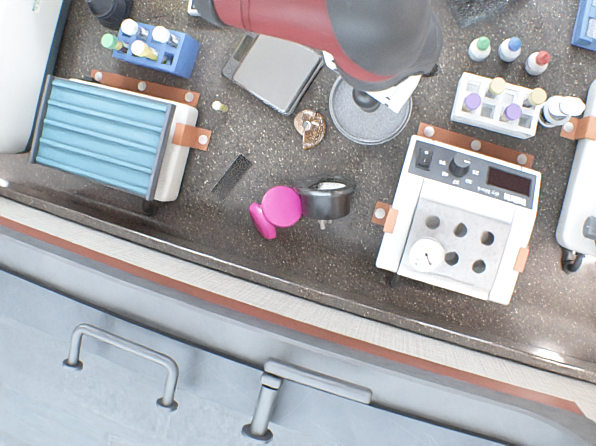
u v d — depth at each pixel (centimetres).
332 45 40.0
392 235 70.8
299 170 81.1
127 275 61.8
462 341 72.9
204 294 64.5
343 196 74.0
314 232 81.4
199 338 57.9
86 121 76.5
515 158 74.6
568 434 48.5
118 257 71.4
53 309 60.0
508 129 72.1
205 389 57.1
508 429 52.3
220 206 83.9
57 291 60.3
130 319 59.1
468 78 69.4
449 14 74.9
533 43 72.9
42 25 79.3
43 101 76.4
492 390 55.8
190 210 84.8
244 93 81.6
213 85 82.5
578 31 69.7
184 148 80.6
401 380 54.2
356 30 37.3
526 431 51.6
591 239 63.0
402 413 53.9
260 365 56.9
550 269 75.2
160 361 53.2
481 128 75.5
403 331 74.1
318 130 78.7
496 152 75.1
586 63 71.7
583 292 74.5
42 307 60.3
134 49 72.8
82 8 85.7
